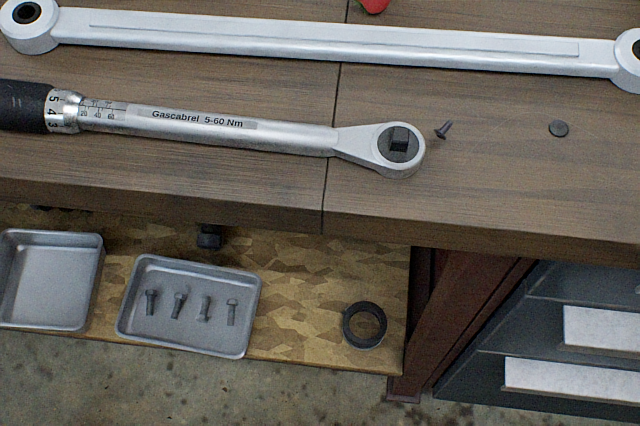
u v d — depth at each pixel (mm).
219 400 1201
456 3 453
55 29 428
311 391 1206
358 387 1208
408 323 1080
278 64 434
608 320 583
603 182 396
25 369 1228
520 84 425
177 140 411
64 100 392
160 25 425
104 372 1224
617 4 451
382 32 421
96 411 1196
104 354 1238
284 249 1109
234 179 399
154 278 1087
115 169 403
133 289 1064
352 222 401
